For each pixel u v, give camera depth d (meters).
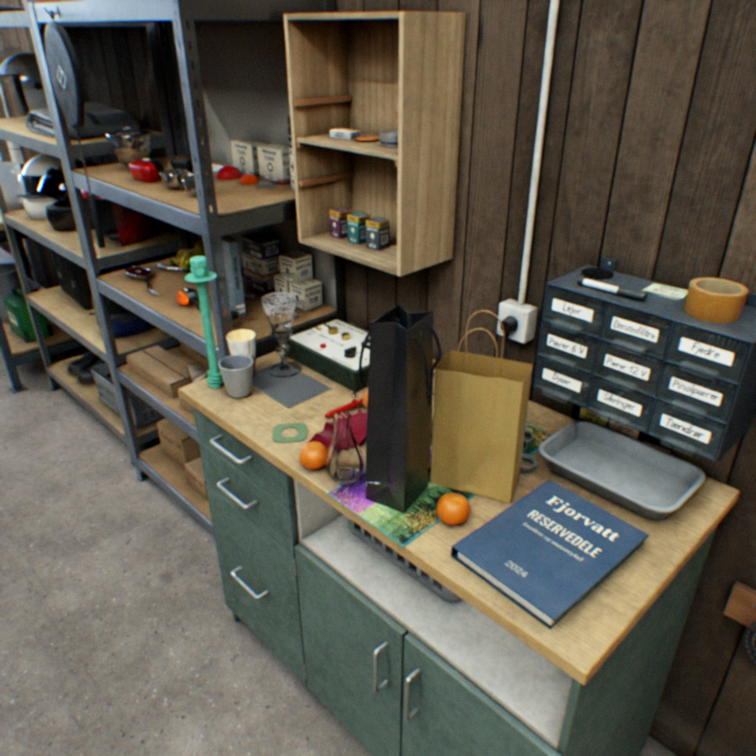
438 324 1.810
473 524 1.228
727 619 1.468
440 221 1.599
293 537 1.556
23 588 2.266
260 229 2.271
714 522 1.237
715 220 1.195
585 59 1.265
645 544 1.180
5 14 2.186
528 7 1.312
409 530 1.211
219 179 2.036
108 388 2.979
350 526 1.579
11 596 2.234
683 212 1.231
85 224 2.287
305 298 2.054
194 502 2.474
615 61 1.225
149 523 2.561
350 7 1.645
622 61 1.216
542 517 1.207
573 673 0.965
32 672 1.971
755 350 1.090
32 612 2.173
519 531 1.173
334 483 1.339
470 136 1.519
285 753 1.750
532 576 1.077
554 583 1.064
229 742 1.777
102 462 2.921
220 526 1.875
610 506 1.273
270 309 1.646
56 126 2.196
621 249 1.347
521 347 1.625
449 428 1.253
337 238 1.806
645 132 1.232
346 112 1.760
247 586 1.795
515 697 1.198
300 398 1.639
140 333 2.828
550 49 1.289
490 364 1.249
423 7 1.491
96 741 1.780
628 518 1.242
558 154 1.374
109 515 2.604
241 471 1.643
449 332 1.790
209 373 1.674
